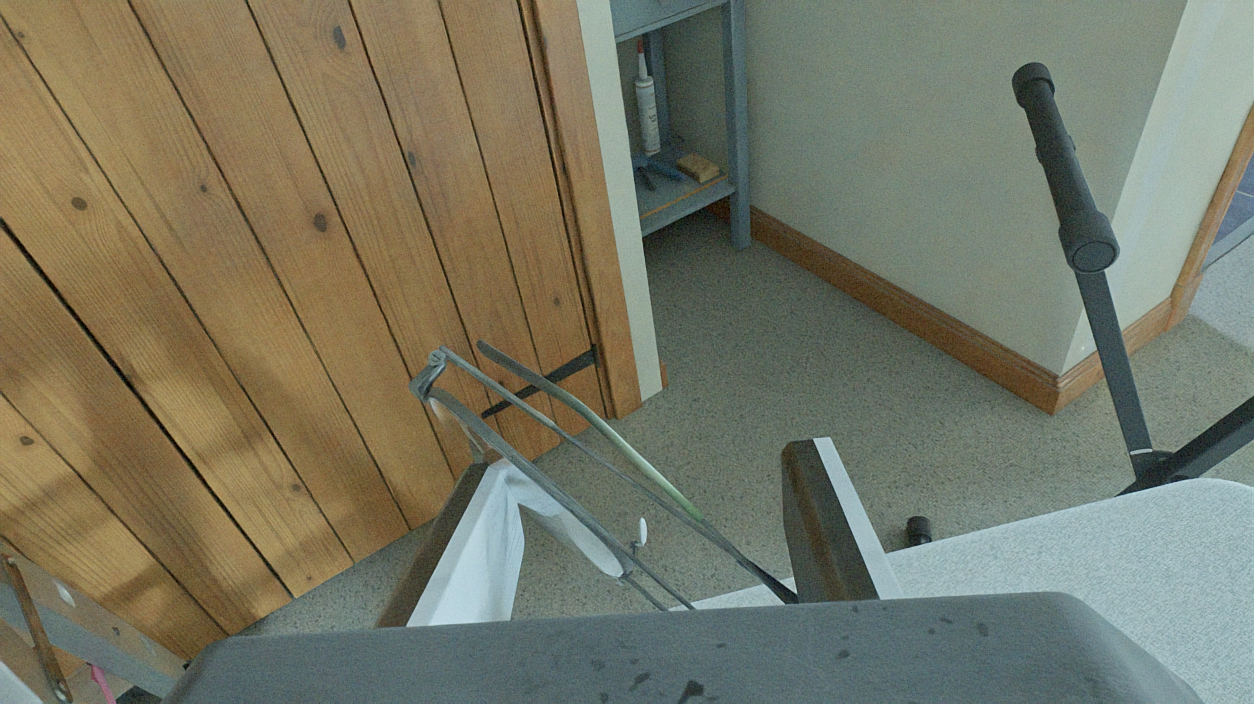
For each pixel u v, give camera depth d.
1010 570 0.409
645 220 1.969
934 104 1.508
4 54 0.852
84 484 1.136
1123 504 0.431
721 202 2.254
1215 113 1.338
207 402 1.179
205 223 1.051
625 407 1.723
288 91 1.029
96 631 0.944
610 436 0.146
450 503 0.132
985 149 1.460
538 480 0.129
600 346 1.603
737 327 1.925
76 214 0.962
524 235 1.358
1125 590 0.394
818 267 2.015
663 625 0.080
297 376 1.243
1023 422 1.599
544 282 1.436
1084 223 0.586
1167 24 1.120
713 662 0.075
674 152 2.218
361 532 1.485
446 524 0.125
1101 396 1.626
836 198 1.863
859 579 0.100
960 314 1.704
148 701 1.371
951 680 0.070
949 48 1.425
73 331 1.026
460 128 1.191
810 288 2.005
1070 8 1.219
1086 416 1.592
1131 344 1.657
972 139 1.473
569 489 1.607
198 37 0.943
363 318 1.258
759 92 1.919
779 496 1.532
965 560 0.416
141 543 1.237
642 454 1.655
